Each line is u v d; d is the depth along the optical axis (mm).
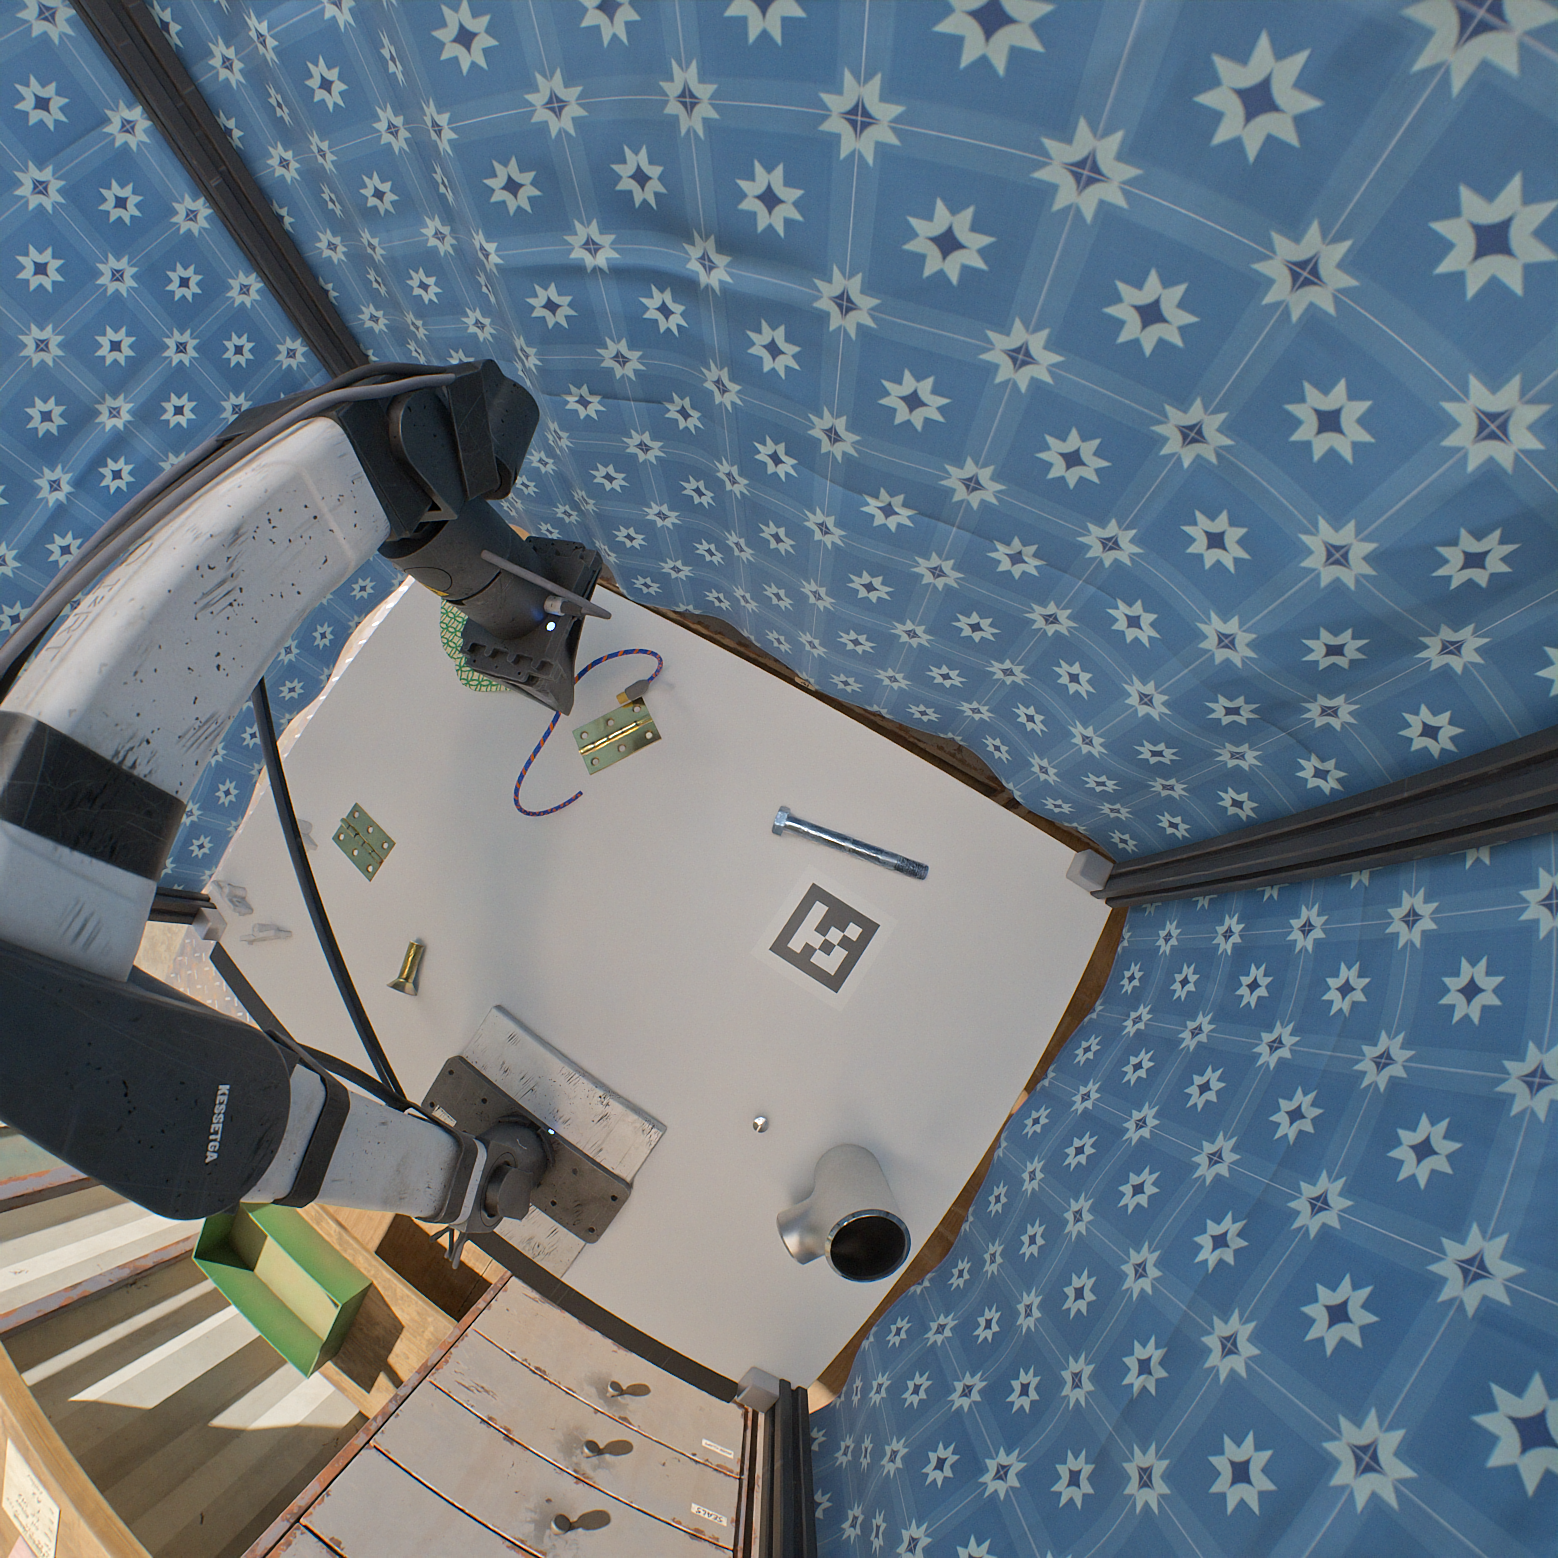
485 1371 617
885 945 459
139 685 97
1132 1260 204
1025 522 240
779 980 454
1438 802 145
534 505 508
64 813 76
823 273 168
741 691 526
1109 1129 300
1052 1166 320
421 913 479
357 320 321
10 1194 302
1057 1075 402
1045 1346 215
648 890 479
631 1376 767
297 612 149
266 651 140
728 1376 351
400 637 565
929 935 459
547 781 509
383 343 347
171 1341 478
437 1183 241
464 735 526
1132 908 449
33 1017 58
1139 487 189
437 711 536
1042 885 466
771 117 116
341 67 121
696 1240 393
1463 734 141
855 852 467
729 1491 562
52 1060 61
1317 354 100
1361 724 188
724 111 119
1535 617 93
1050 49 68
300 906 483
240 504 117
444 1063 417
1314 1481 61
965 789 493
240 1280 645
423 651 557
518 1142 366
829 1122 420
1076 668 315
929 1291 352
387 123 155
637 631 549
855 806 492
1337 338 92
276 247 231
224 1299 645
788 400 243
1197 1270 165
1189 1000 319
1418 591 122
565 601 315
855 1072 431
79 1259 460
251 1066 119
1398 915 176
